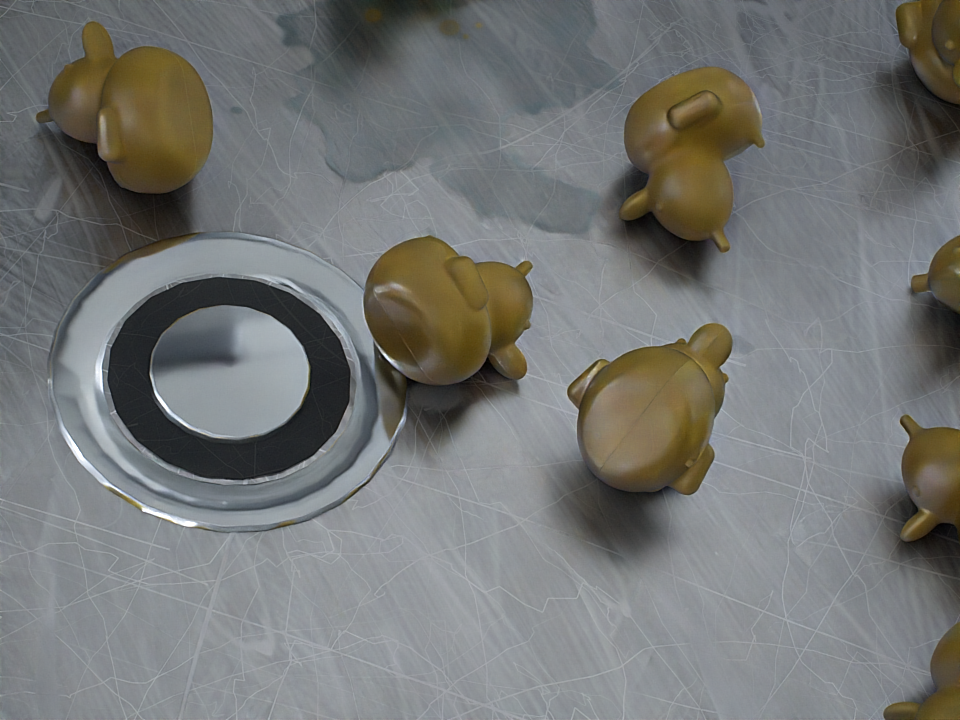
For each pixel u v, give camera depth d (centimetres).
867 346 69.4
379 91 71.9
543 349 67.7
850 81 74.9
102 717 59.7
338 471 64.4
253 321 66.4
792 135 73.3
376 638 62.0
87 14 71.9
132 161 66.4
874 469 67.1
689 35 74.9
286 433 64.9
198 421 64.4
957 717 60.6
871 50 75.7
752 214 71.4
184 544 62.7
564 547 64.3
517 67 73.2
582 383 64.5
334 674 61.3
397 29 73.3
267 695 60.7
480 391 66.6
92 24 67.8
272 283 67.6
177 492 63.3
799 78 74.6
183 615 61.6
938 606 65.0
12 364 64.9
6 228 67.3
